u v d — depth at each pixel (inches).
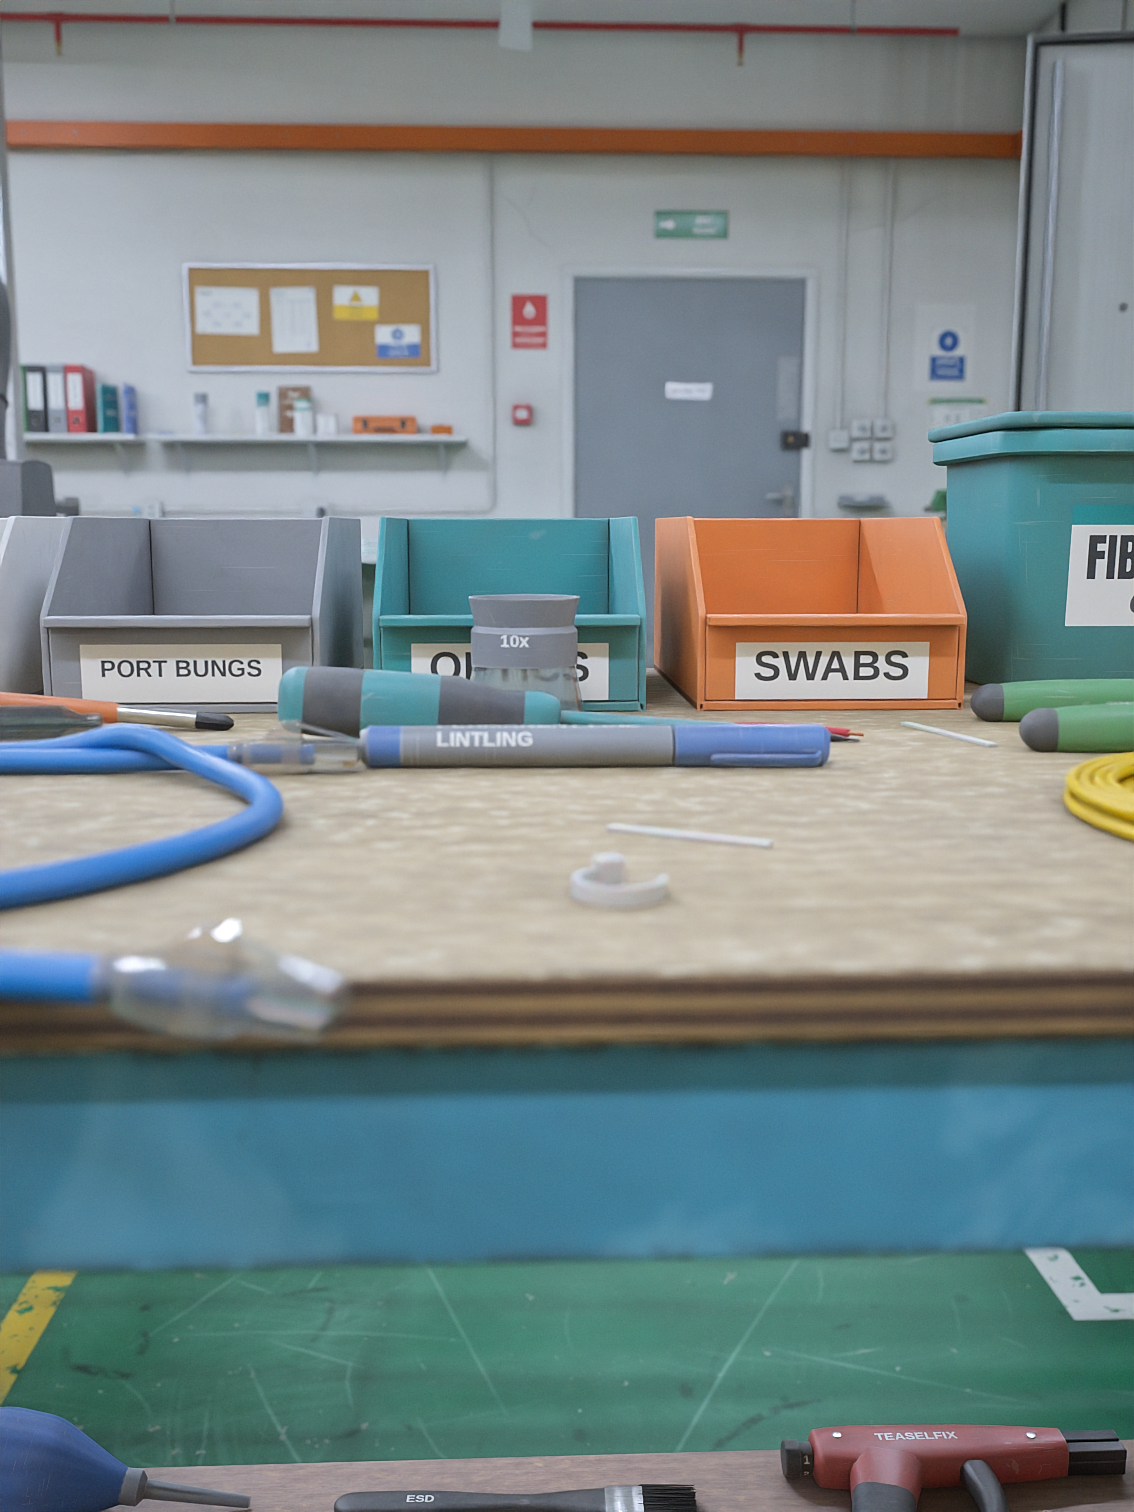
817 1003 9.08
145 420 273.77
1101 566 23.10
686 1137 9.35
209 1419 55.37
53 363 271.31
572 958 9.32
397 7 254.58
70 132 262.00
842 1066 9.32
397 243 270.56
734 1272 66.30
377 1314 62.75
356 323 272.11
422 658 21.46
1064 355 134.20
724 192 271.72
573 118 268.32
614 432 278.18
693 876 11.50
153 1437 54.27
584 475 279.27
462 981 8.96
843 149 268.60
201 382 273.09
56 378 261.15
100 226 267.68
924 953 9.43
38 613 23.50
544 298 273.32
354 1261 9.39
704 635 21.61
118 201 267.10
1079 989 9.14
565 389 275.82
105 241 268.15
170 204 267.60
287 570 27.44
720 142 267.40
